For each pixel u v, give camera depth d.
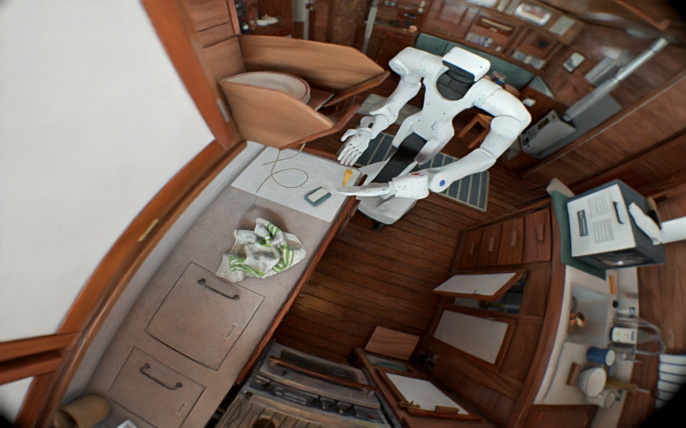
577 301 0.713
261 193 0.774
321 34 3.083
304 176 0.824
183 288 0.580
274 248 0.614
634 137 0.987
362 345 1.232
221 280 0.608
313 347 1.199
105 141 0.162
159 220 0.310
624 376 0.316
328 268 1.509
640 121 0.861
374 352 1.190
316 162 0.862
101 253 0.207
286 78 0.477
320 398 0.476
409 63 0.590
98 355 0.397
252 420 0.375
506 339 0.678
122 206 0.217
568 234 0.732
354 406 0.466
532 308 0.683
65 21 0.067
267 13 2.372
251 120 0.342
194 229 0.685
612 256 0.541
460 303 1.309
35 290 0.125
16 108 0.075
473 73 0.441
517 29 1.818
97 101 0.133
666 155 0.860
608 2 0.497
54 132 0.111
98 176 0.172
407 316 1.351
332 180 0.823
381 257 1.575
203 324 0.530
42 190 0.120
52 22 0.061
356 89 0.412
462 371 0.759
